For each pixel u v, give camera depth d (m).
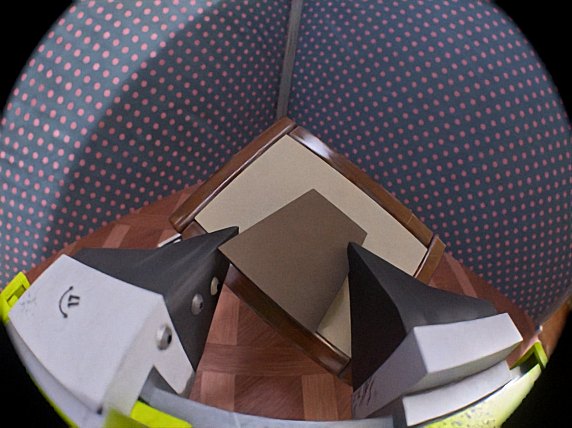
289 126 0.148
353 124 0.429
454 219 0.352
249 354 0.216
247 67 0.391
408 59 0.286
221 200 0.129
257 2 0.297
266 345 0.228
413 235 0.125
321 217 0.107
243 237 0.076
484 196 0.290
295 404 0.174
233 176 0.134
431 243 0.123
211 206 0.127
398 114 0.354
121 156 0.299
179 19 0.230
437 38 0.226
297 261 0.079
